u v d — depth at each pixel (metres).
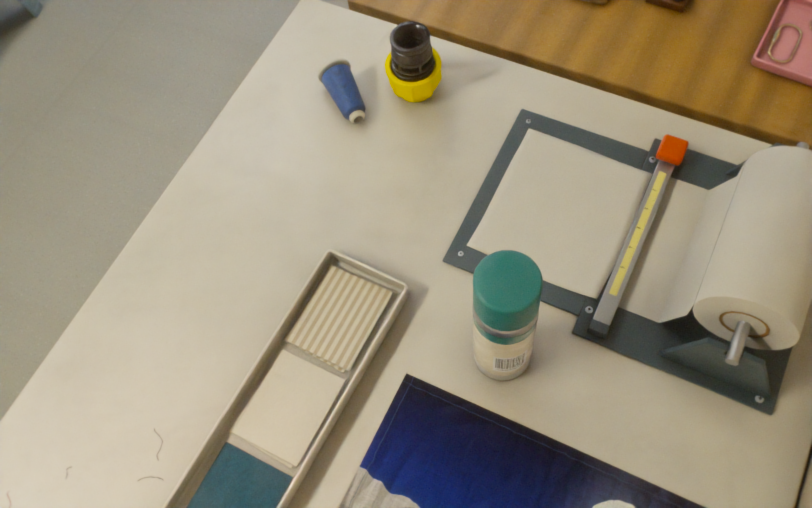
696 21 0.963
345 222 0.852
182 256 0.850
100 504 0.736
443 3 1.012
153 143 2.052
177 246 0.857
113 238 1.929
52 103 2.144
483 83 0.922
